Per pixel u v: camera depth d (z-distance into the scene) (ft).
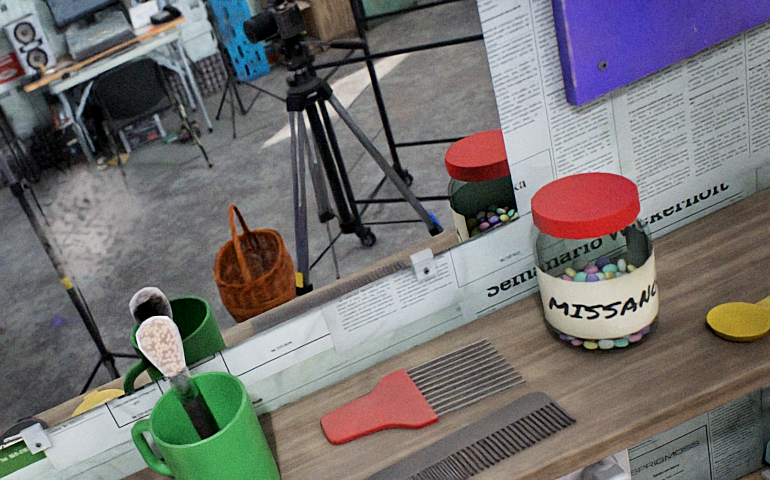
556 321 1.850
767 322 1.691
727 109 1.994
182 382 1.827
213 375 1.872
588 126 1.944
